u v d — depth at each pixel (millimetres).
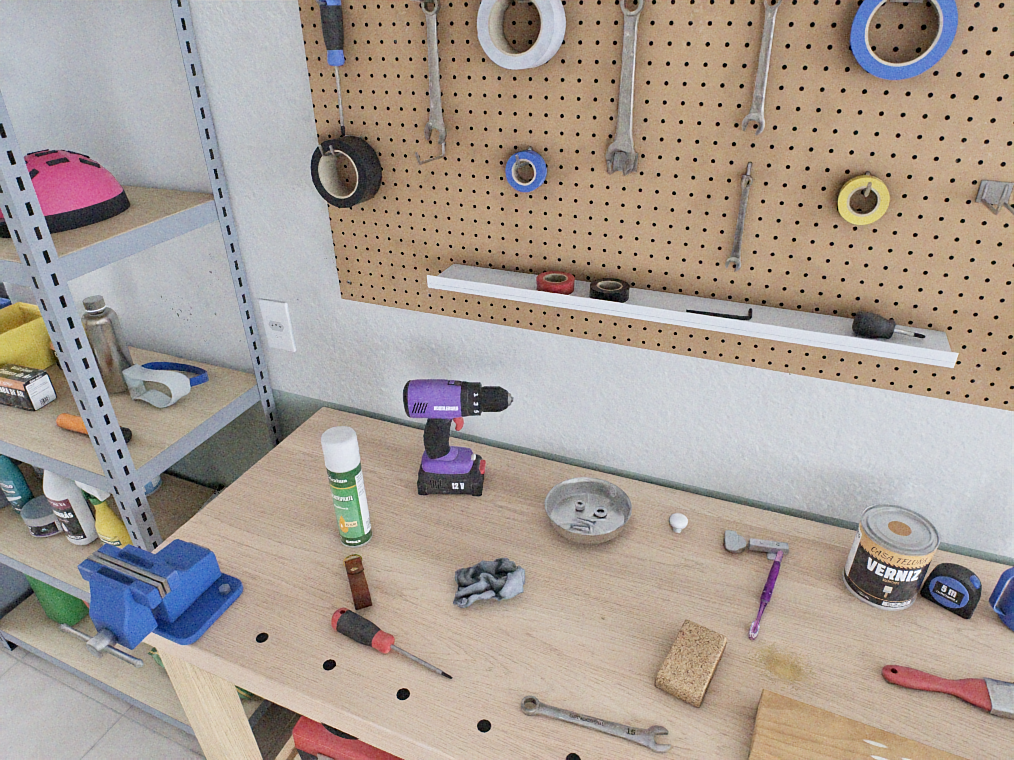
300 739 1353
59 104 1443
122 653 902
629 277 1091
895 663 918
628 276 1091
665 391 1191
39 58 1402
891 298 948
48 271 1034
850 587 1031
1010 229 849
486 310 1231
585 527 1156
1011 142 805
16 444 1342
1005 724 833
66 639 1945
